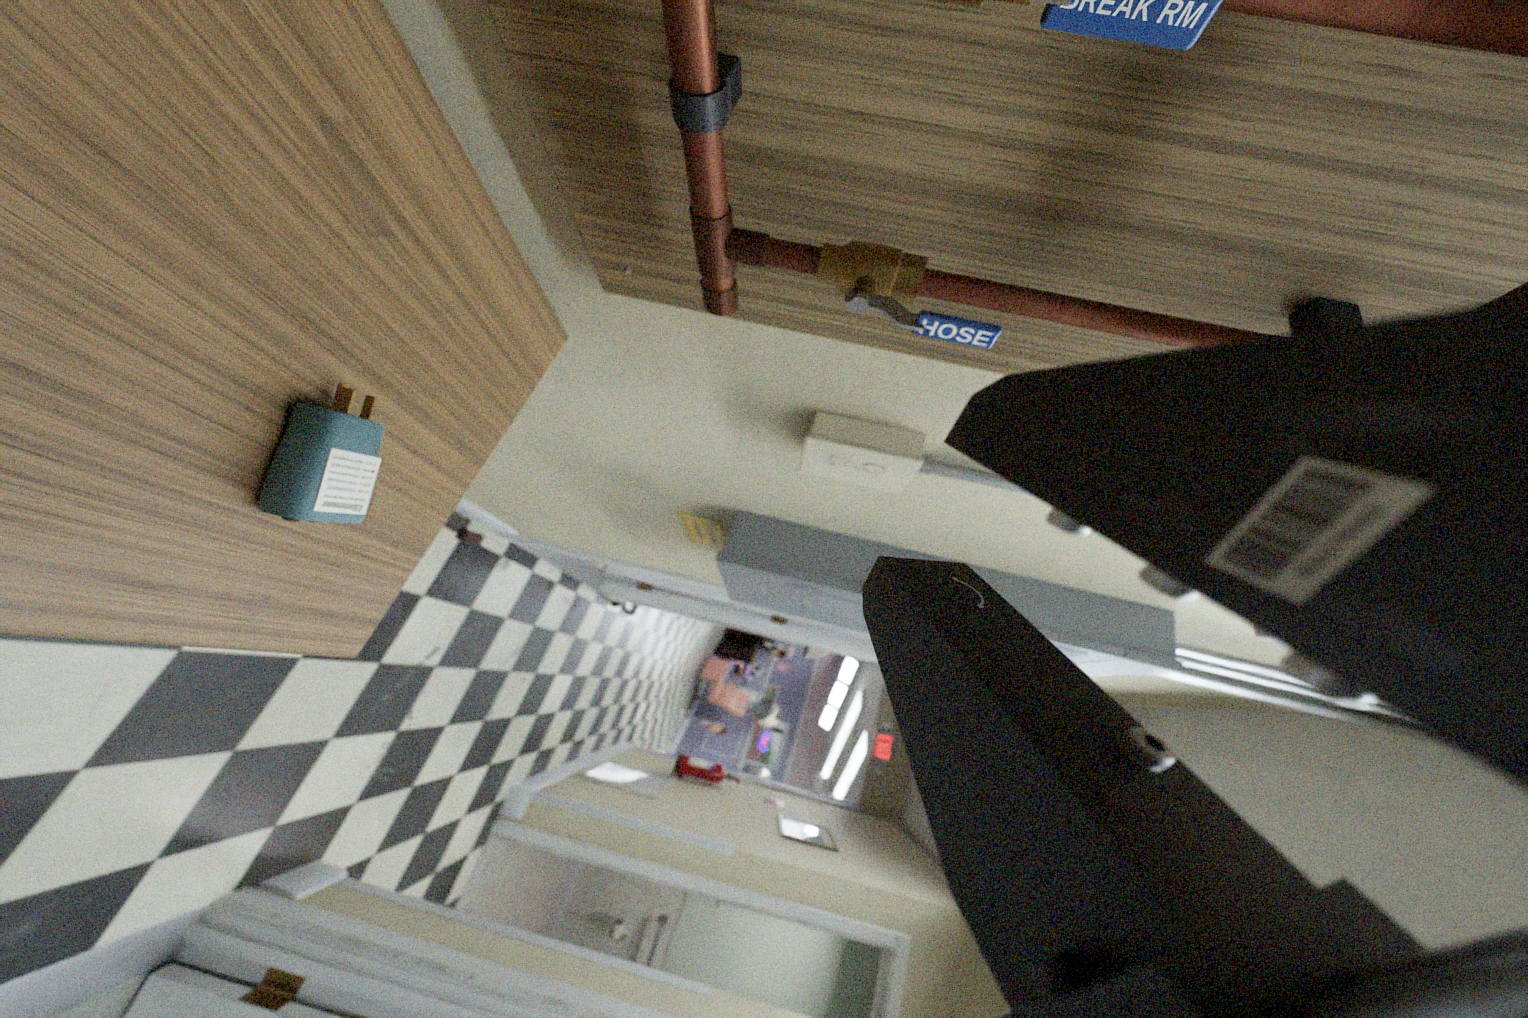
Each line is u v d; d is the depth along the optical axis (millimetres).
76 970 836
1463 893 910
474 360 346
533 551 1850
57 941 803
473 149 306
